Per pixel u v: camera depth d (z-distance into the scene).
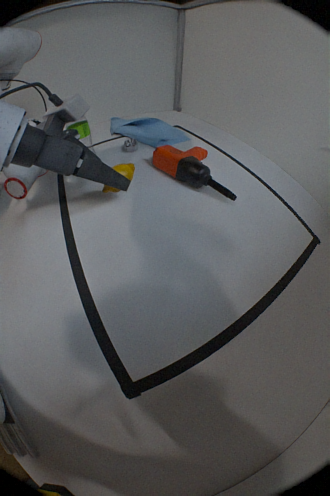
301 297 0.246
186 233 0.317
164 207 0.351
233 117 0.555
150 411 0.159
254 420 0.135
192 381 0.187
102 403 0.161
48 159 0.128
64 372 0.181
